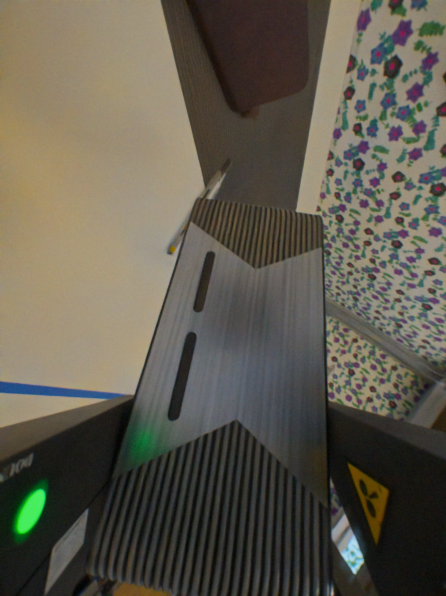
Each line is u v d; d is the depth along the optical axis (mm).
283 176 379
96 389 380
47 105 149
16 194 165
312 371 84
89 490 58
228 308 93
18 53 130
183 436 74
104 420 65
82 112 163
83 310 266
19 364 251
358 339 772
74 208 196
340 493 69
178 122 213
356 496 62
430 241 417
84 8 136
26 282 205
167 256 308
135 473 69
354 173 431
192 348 87
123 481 68
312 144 385
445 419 2371
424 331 589
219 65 190
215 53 182
